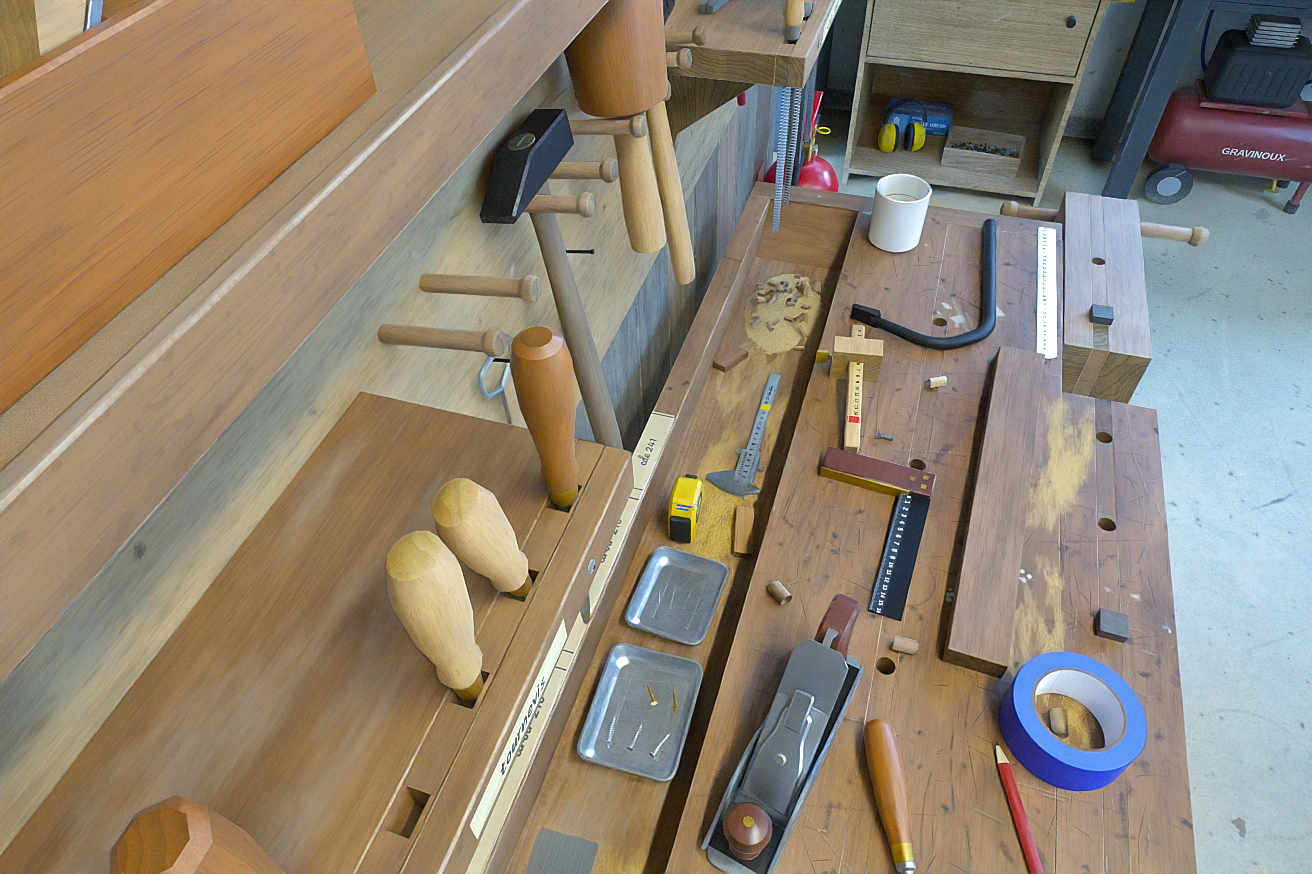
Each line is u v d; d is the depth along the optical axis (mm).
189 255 246
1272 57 2531
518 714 373
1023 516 952
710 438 1165
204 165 244
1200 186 2947
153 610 387
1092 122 3140
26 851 336
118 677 375
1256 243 2718
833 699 747
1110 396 1216
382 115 275
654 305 1248
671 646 956
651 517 1078
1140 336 1182
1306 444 2152
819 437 1078
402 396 554
